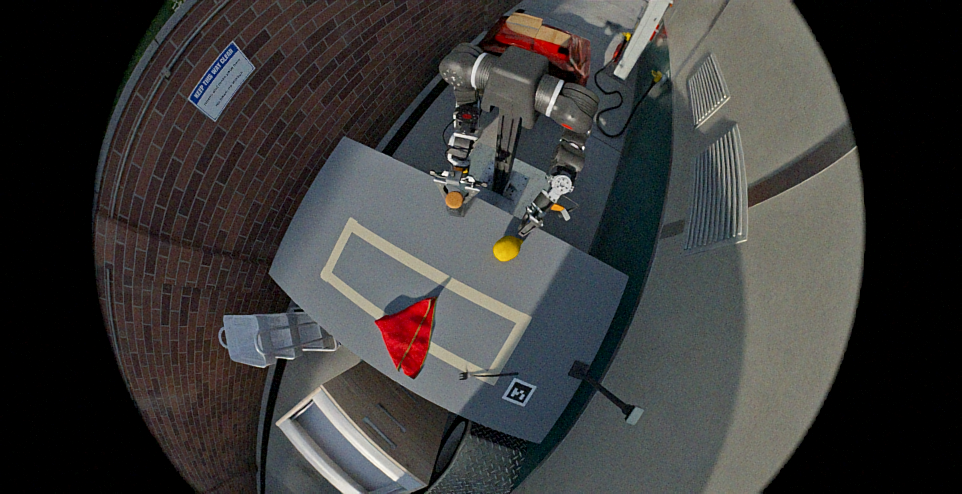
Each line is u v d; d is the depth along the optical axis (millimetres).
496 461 691
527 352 721
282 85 765
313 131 1132
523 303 760
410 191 856
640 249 914
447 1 1386
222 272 772
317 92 1000
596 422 550
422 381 699
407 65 1554
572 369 689
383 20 1057
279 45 604
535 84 445
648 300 693
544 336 732
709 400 240
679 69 952
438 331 742
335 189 866
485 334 738
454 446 977
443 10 1435
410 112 1880
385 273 788
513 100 505
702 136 653
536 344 726
